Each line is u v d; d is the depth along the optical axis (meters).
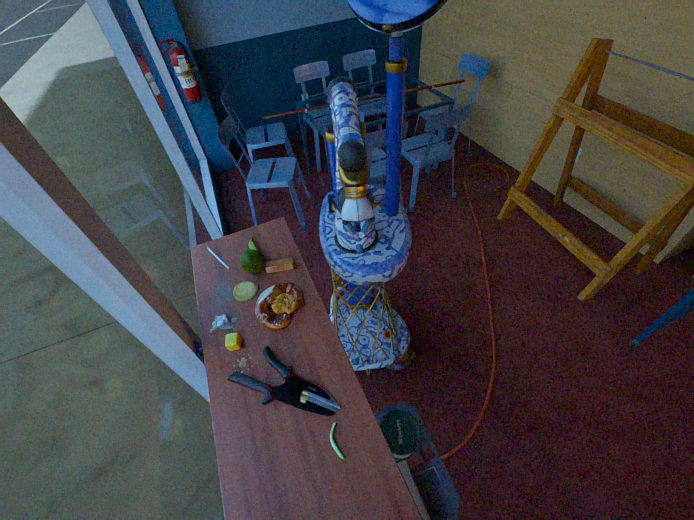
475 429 1.598
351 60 3.181
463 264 2.328
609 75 2.064
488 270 2.272
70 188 0.592
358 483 0.627
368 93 3.841
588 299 2.049
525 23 2.461
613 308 1.992
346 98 0.881
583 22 2.096
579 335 1.893
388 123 0.998
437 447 1.572
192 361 0.893
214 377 0.799
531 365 1.800
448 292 2.177
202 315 0.928
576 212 2.589
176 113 2.927
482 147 3.351
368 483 0.626
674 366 1.730
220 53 3.008
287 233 1.133
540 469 1.477
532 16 2.393
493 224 2.576
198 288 0.998
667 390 1.653
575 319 1.964
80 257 0.570
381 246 1.159
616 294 2.056
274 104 3.506
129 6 2.327
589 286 1.969
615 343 1.843
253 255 0.976
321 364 0.799
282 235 1.128
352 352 1.670
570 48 2.225
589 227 2.467
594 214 2.474
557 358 1.814
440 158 2.508
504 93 2.863
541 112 2.594
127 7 2.348
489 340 1.922
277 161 2.645
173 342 0.812
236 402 0.753
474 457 1.530
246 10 2.871
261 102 3.440
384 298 1.677
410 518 0.585
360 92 3.794
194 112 2.980
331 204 1.363
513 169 3.049
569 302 2.046
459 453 1.547
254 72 3.225
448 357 1.874
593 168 2.362
